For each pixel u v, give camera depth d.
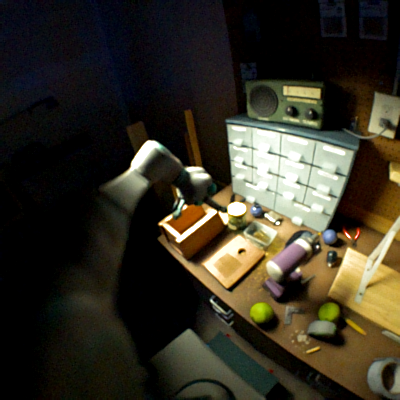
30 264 0.087
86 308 0.074
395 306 0.302
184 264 0.674
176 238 0.630
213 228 0.720
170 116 1.383
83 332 0.059
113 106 1.823
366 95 0.389
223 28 0.644
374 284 0.392
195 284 0.913
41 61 1.114
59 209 0.138
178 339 0.440
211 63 0.822
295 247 0.398
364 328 0.314
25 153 1.259
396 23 0.193
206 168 1.404
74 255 0.102
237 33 0.594
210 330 1.109
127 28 1.102
